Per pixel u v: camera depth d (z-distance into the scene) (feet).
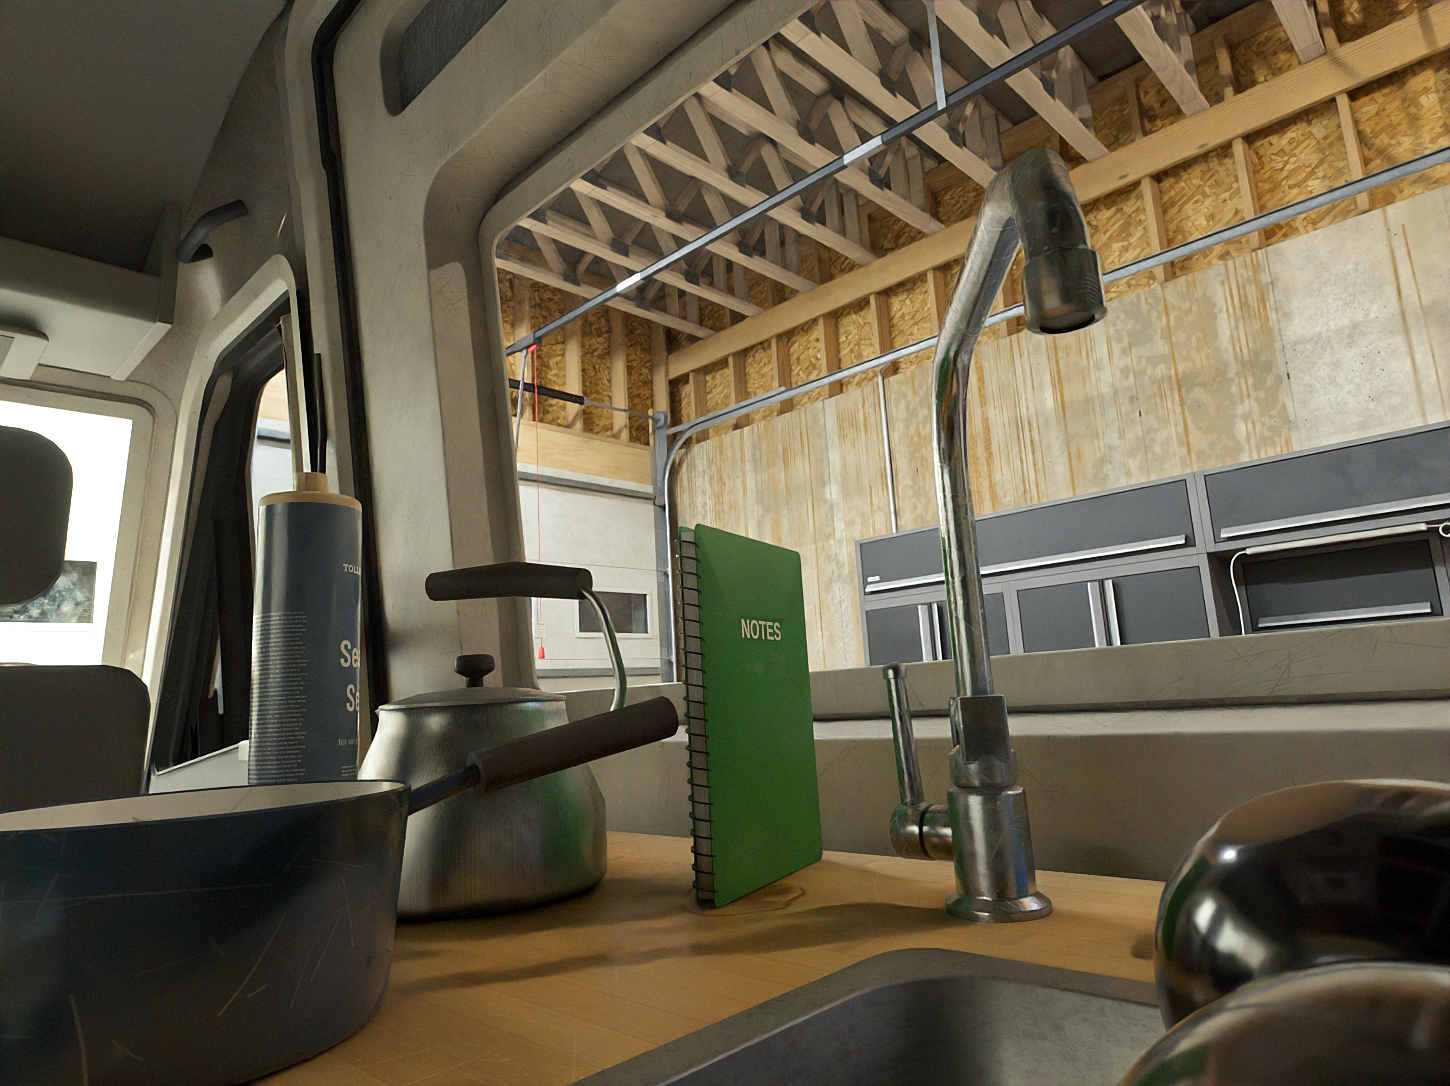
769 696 1.666
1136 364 13.850
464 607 3.177
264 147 4.833
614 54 2.733
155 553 5.929
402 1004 1.027
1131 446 13.792
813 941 1.190
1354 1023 0.313
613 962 1.146
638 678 19.365
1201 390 13.155
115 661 6.135
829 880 1.575
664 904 1.462
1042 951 1.086
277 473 14.605
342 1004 0.893
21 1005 0.756
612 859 1.925
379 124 3.537
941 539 1.395
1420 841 0.543
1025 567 12.764
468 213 3.418
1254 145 1.708
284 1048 0.835
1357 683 1.524
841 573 17.477
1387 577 10.676
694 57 2.637
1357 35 1.595
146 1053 0.769
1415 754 1.289
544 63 2.773
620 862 1.882
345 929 0.897
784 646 1.755
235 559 5.249
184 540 5.298
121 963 0.767
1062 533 12.428
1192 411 13.217
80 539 12.520
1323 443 12.020
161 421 5.512
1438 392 11.204
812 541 18.058
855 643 17.096
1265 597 11.555
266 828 0.833
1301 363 12.285
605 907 1.465
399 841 1.003
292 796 1.204
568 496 18.822
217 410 5.060
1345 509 10.119
